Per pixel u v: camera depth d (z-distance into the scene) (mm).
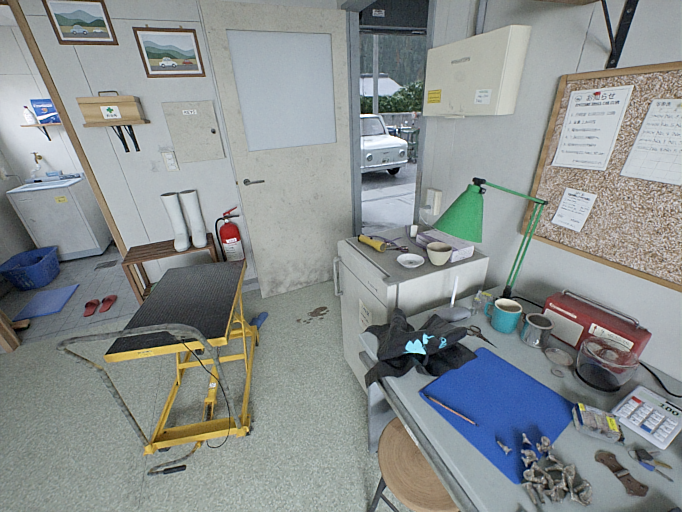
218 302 1378
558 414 716
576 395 761
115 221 2005
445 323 973
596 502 559
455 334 882
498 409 736
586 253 910
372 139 6169
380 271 1153
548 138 936
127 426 1523
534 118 978
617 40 745
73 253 3387
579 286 967
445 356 898
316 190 2304
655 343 817
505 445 658
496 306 965
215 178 2140
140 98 1790
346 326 1619
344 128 2197
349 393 1628
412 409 754
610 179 816
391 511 1143
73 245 3356
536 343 907
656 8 676
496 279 1275
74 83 1652
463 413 731
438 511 785
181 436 1348
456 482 632
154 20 1674
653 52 696
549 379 808
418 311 1177
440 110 1225
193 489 1248
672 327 776
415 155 7801
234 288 1484
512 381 806
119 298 2640
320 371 1776
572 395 762
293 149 2101
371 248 1345
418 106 21770
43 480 1312
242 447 1395
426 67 1243
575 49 833
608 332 803
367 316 1295
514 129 1049
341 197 2424
